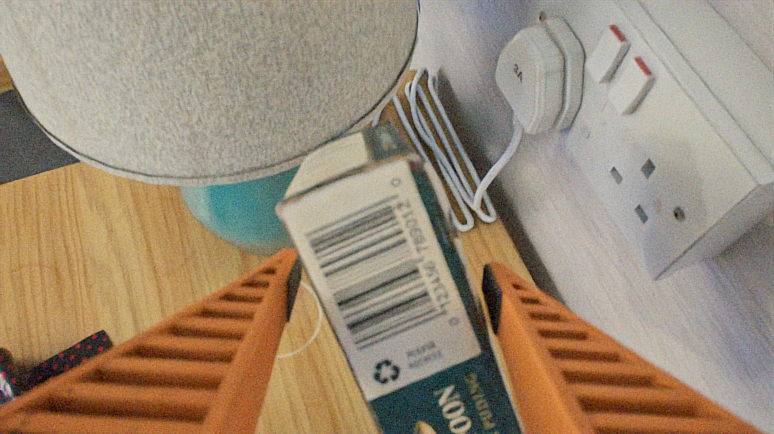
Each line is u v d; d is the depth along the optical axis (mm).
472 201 469
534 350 114
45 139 915
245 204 378
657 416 95
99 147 251
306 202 130
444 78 566
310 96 242
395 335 139
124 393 91
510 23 408
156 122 232
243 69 218
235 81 221
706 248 260
